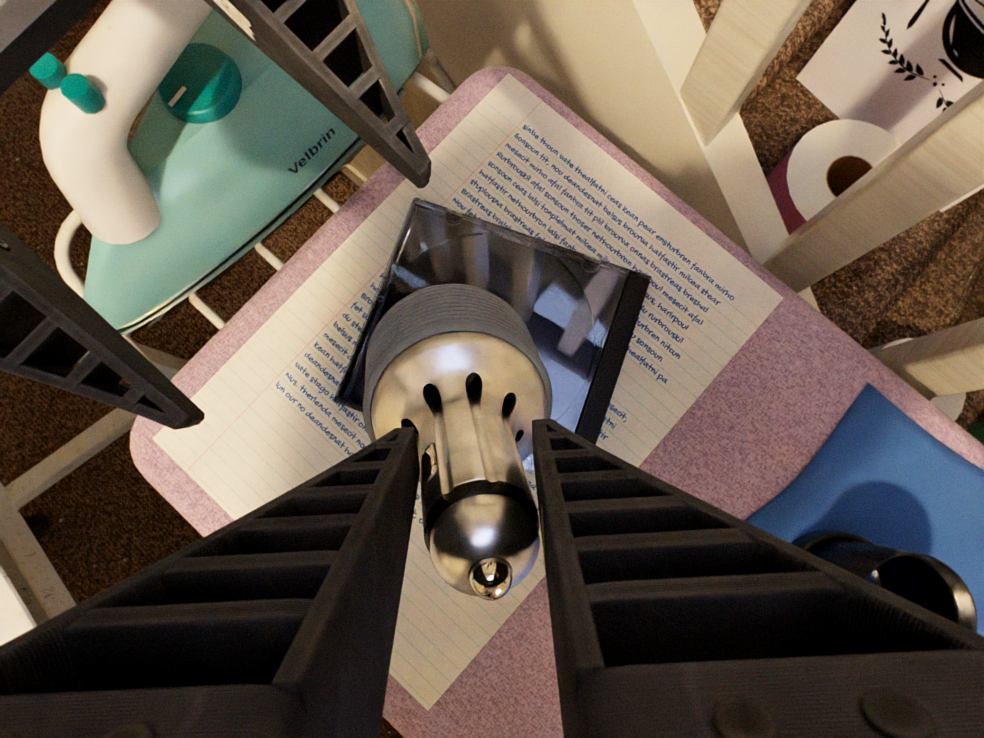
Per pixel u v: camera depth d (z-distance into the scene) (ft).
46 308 0.405
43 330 0.406
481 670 1.094
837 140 1.790
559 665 0.246
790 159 1.783
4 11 0.429
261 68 1.067
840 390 1.159
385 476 0.321
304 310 1.195
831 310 2.050
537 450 0.347
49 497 3.943
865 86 2.015
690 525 0.268
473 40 1.623
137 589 0.232
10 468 3.974
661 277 1.196
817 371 1.165
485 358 0.460
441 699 1.088
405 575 1.119
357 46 0.454
